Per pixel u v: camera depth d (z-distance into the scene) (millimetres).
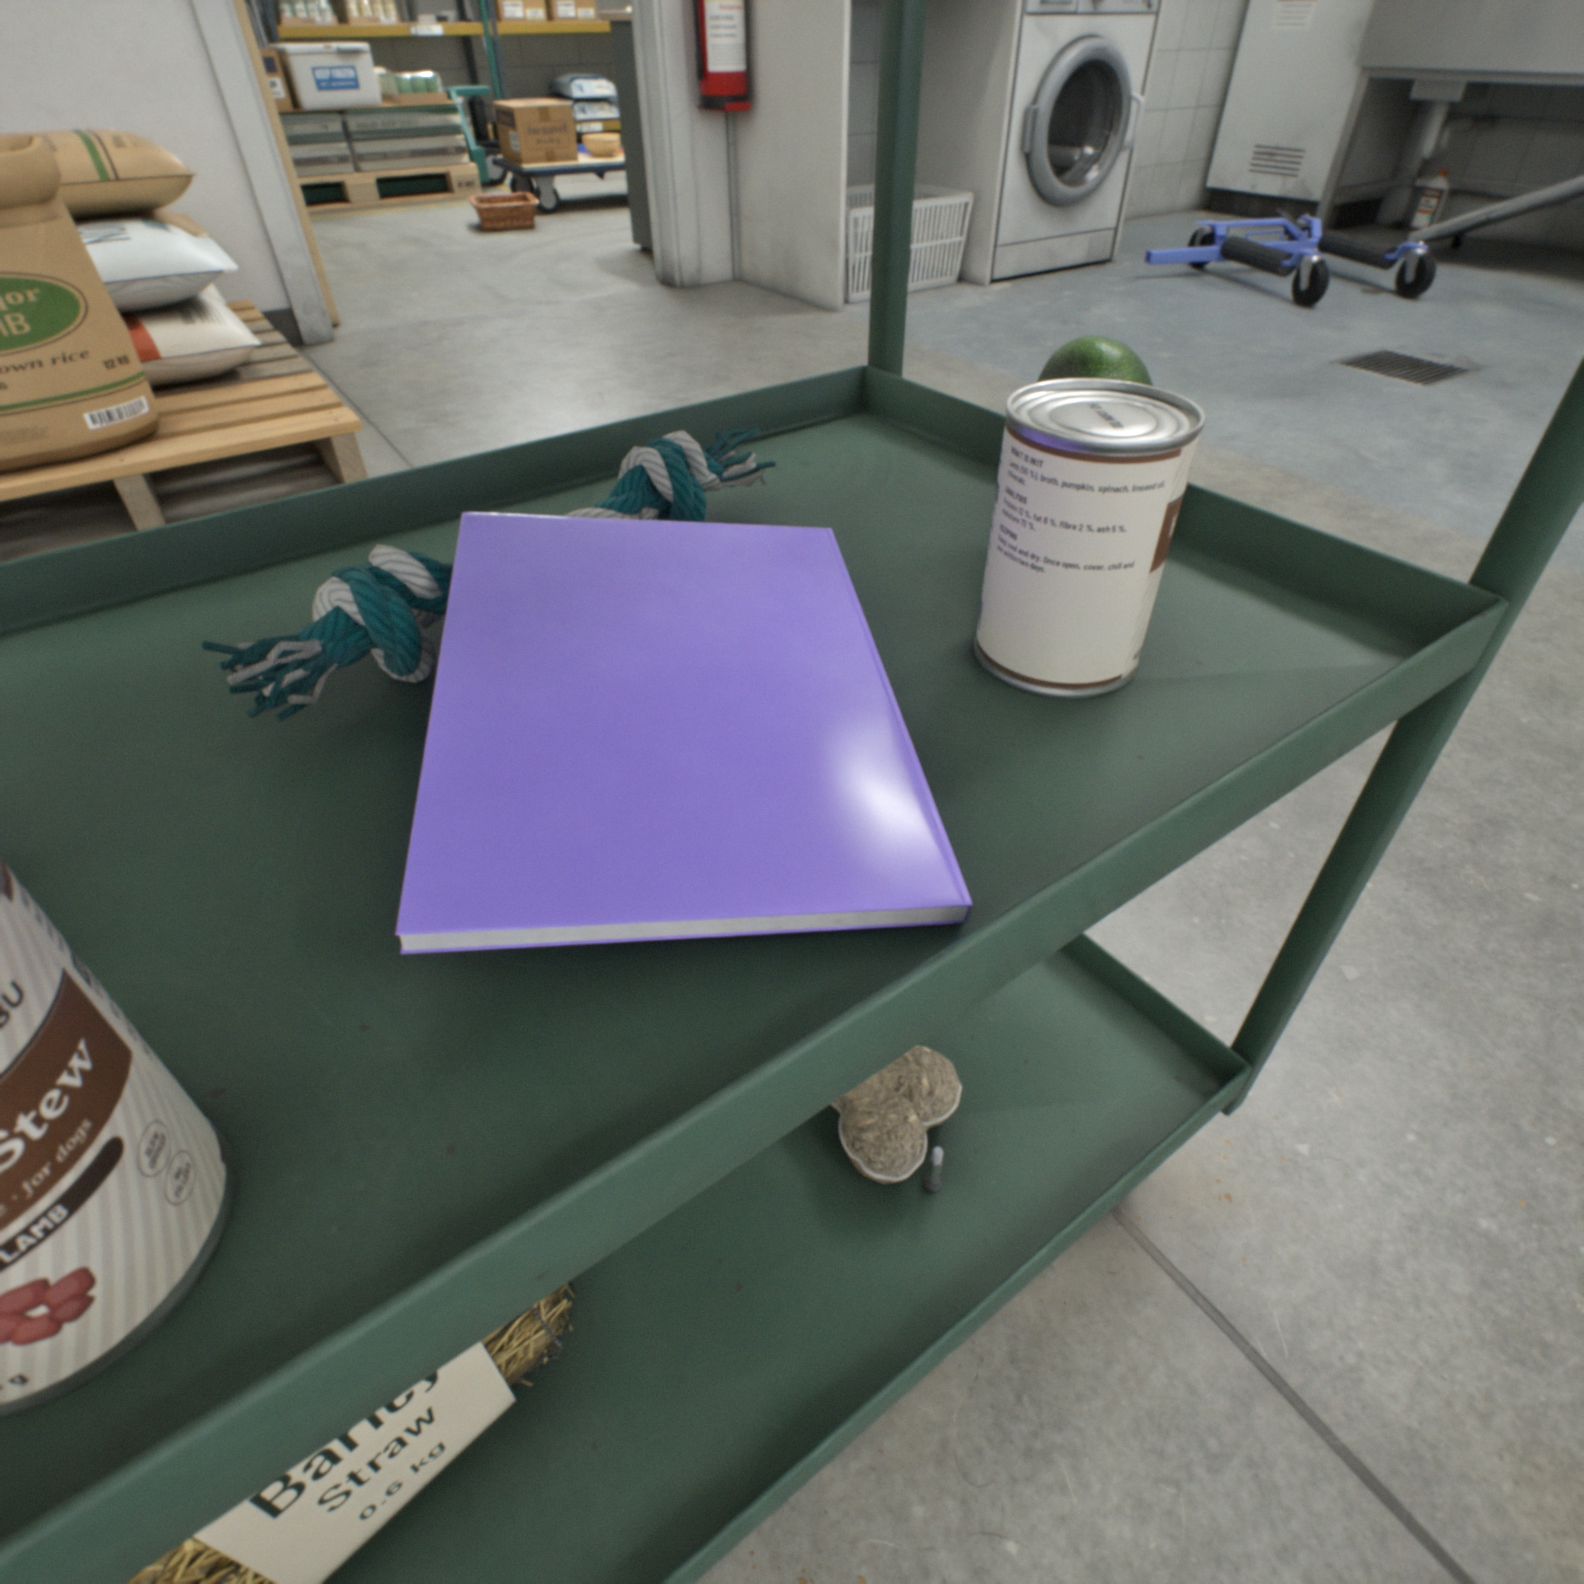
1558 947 928
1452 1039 846
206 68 2262
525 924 260
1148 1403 627
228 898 306
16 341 1451
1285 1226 717
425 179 4782
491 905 262
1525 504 375
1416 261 2937
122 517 1758
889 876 292
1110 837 325
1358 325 2752
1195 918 961
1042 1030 676
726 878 282
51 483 1539
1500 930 945
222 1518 348
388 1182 231
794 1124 241
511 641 348
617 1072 255
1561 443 358
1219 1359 647
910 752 336
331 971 282
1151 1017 677
